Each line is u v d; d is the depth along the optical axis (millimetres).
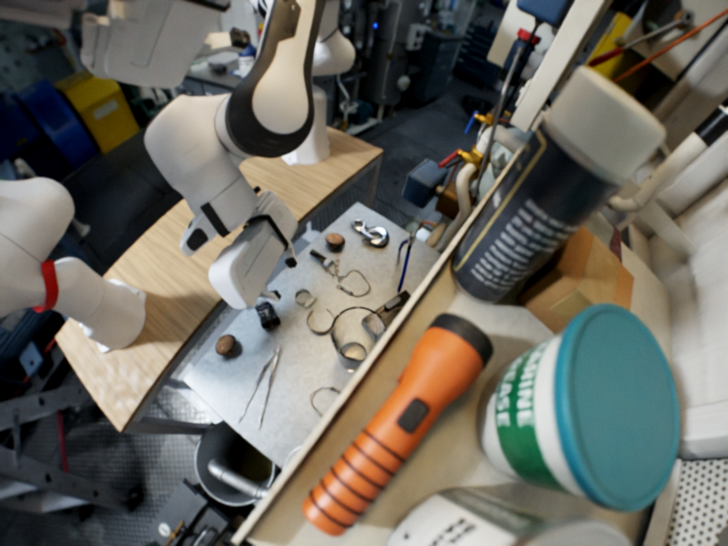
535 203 145
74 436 942
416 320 235
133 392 463
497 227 181
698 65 333
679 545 130
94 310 376
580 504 193
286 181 757
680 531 138
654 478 104
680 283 333
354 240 662
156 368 495
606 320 138
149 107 1895
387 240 663
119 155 1745
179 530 599
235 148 263
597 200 123
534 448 136
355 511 143
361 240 653
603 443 108
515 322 253
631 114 77
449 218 758
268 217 378
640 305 313
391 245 676
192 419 1168
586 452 105
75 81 1176
